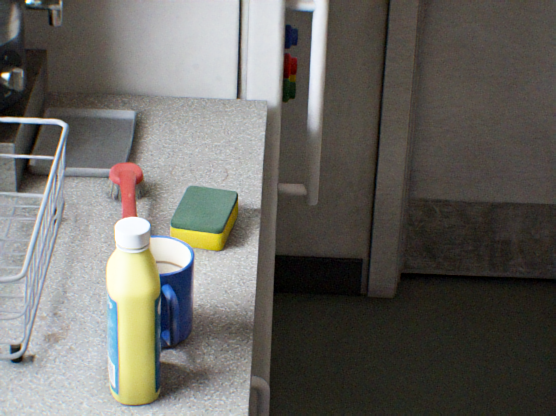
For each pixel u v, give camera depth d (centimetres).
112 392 168.5
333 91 330.7
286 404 319.6
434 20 330.6
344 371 329.9
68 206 202.3
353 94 330.9
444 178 349.2
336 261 349.8
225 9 226.1
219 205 197.4
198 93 232.8
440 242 357.1
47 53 230.1
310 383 325.9
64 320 180.6
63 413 166.1
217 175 210.5
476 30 331.5
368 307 350.5
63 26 227.9
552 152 345.3
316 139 240.0
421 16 327.2
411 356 335.3
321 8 229.4
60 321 180.4
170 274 171.8
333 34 324.3
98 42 229.0
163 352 176.1
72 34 228.5
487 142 344.5
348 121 334.1
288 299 352.0
